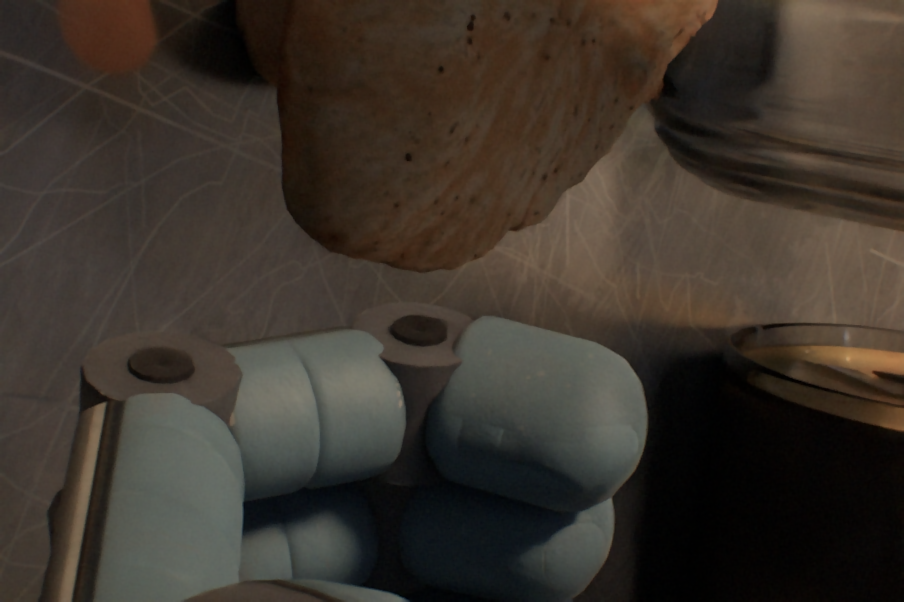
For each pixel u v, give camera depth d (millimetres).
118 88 334
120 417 167
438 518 190
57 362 335
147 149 341
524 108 317
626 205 445
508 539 188
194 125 348
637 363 459
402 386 181
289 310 373
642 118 443
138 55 335
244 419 174
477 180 313
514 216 324
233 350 179
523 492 182
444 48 298
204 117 349
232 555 158
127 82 335
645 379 463
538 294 428
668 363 469
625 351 455
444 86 299
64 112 326
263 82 358
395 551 194
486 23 305
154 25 337
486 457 181
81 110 329
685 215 462
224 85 351
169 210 347
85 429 167
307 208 303
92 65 328
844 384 475
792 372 480
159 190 345
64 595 147
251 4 341
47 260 330
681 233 462
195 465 162
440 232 313
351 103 296
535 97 319
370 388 179
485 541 189
